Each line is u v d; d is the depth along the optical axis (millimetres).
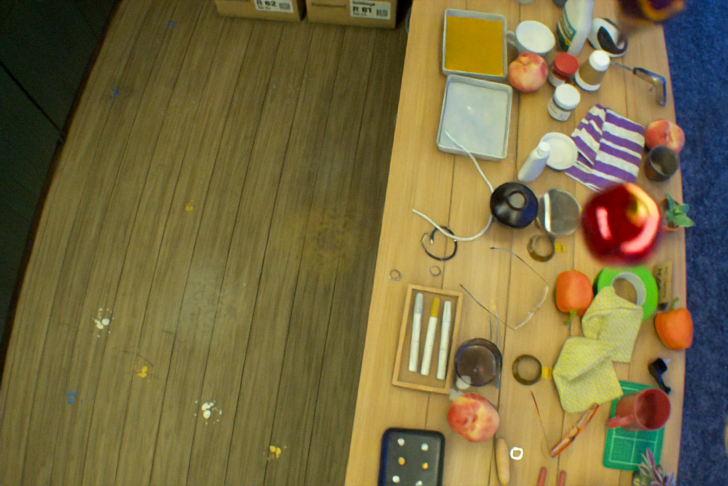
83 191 2228
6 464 1912
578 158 1232
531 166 1156
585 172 1226
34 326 2069
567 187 1225
